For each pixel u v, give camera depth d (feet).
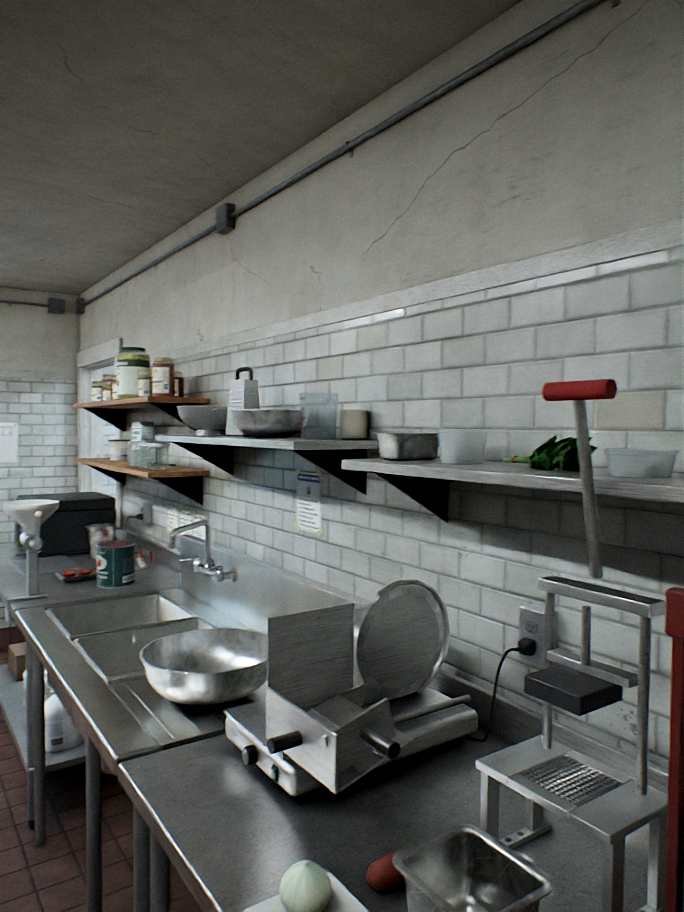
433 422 5.761
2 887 7.570
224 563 8.174
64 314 16.002
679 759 2.771
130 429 12.939
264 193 8.239
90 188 8.849
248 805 4.039
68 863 7.993
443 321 5.637
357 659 4.633
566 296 4.616
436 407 5.727
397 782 4.315
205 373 9.855
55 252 12.158
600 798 3.167
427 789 4.234
